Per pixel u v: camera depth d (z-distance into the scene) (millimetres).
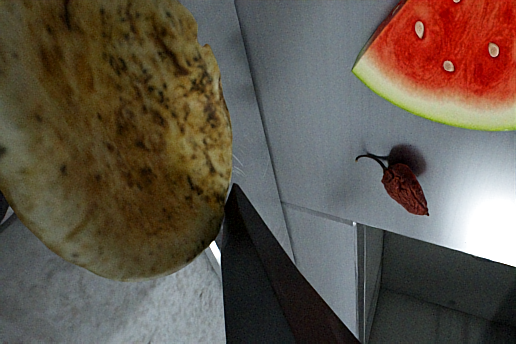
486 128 206
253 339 75
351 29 212
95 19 70
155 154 85
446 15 171
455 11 168
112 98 74
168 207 84
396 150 264
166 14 79
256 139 279
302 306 69
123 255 69
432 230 313
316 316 69
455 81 193
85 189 62
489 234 294
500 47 174
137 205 76
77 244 61
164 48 82
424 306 777
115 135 74
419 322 755
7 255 136
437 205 290
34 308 149
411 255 685
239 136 253
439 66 190
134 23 77
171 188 88
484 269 645
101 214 65
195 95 94
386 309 773
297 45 230
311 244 391
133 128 79
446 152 251
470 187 266
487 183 259
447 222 300
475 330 745
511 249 298
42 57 57
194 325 268
